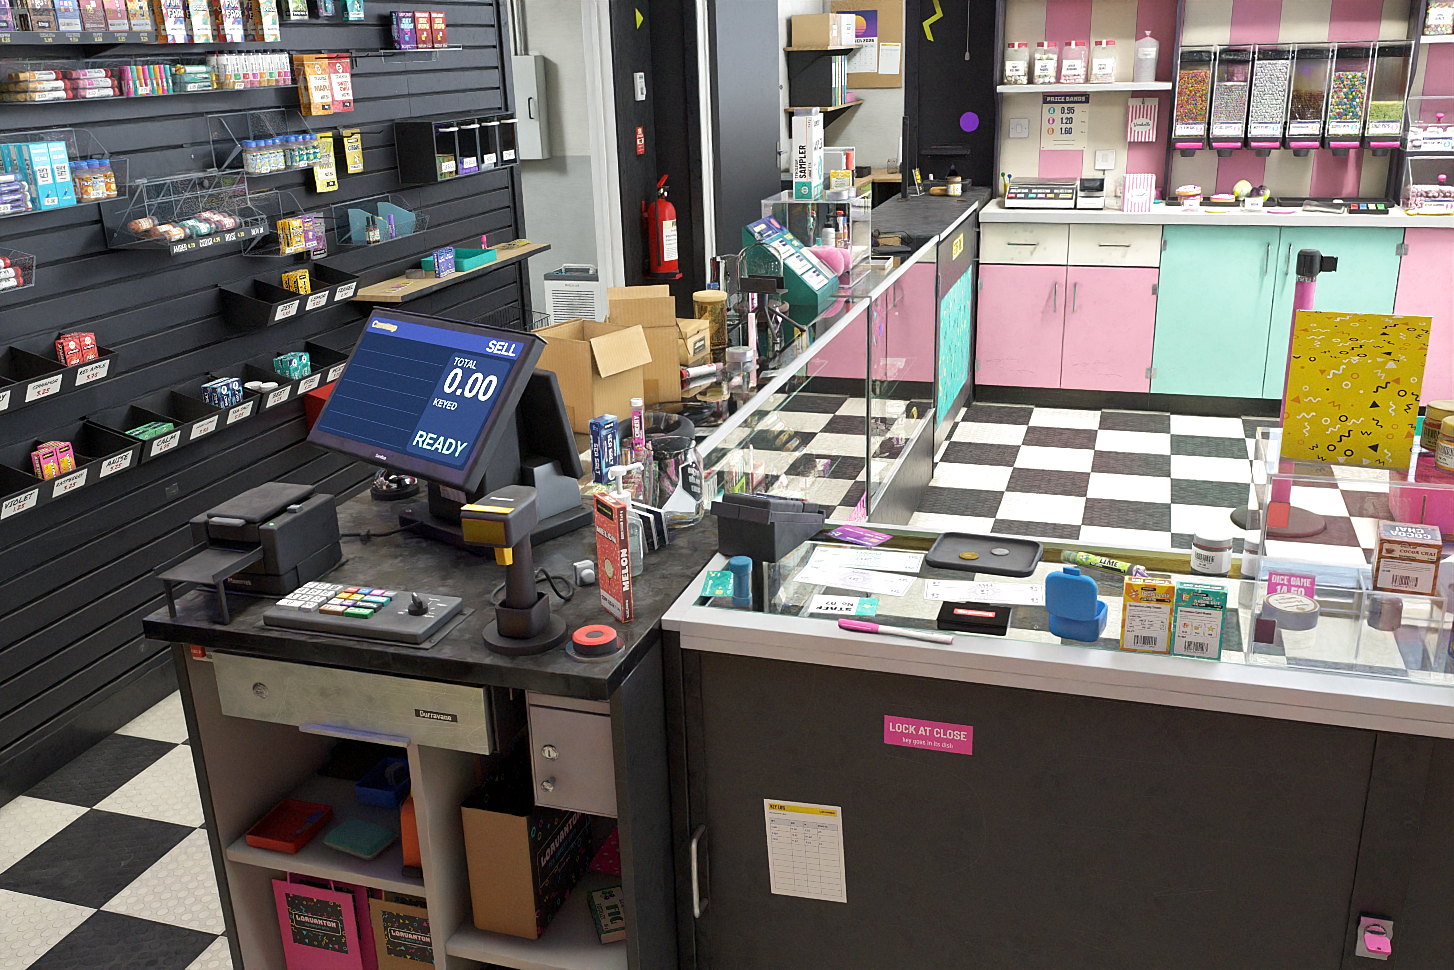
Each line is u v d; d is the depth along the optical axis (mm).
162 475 3431
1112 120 5940
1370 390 1375
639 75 6331
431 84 4548
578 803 1645
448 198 4714
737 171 6994
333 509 1830
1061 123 6011
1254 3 5611
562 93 6726
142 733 3320
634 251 6501
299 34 3836
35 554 3051
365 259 4244
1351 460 1405
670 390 2632
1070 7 5840
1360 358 1369
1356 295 5363
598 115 6150
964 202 5629
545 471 1926
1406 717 1399
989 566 1747
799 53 8412
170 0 3167
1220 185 5889
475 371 1775
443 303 4736
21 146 2810
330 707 1648
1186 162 5901
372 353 1917
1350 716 1418
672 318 2585
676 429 2393
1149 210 5536
